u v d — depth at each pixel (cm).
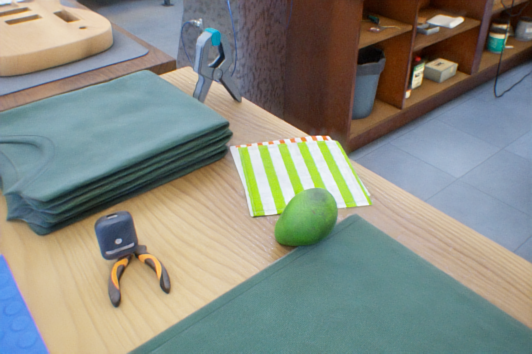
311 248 70.1
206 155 86.4
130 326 60.1
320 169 86.1
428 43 258.1
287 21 248.1
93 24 130.5
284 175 84.7
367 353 56.6
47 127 85.7
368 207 78.4
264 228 74.3
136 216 76.4
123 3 458.4
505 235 207.7
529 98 307.7
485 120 285.5
